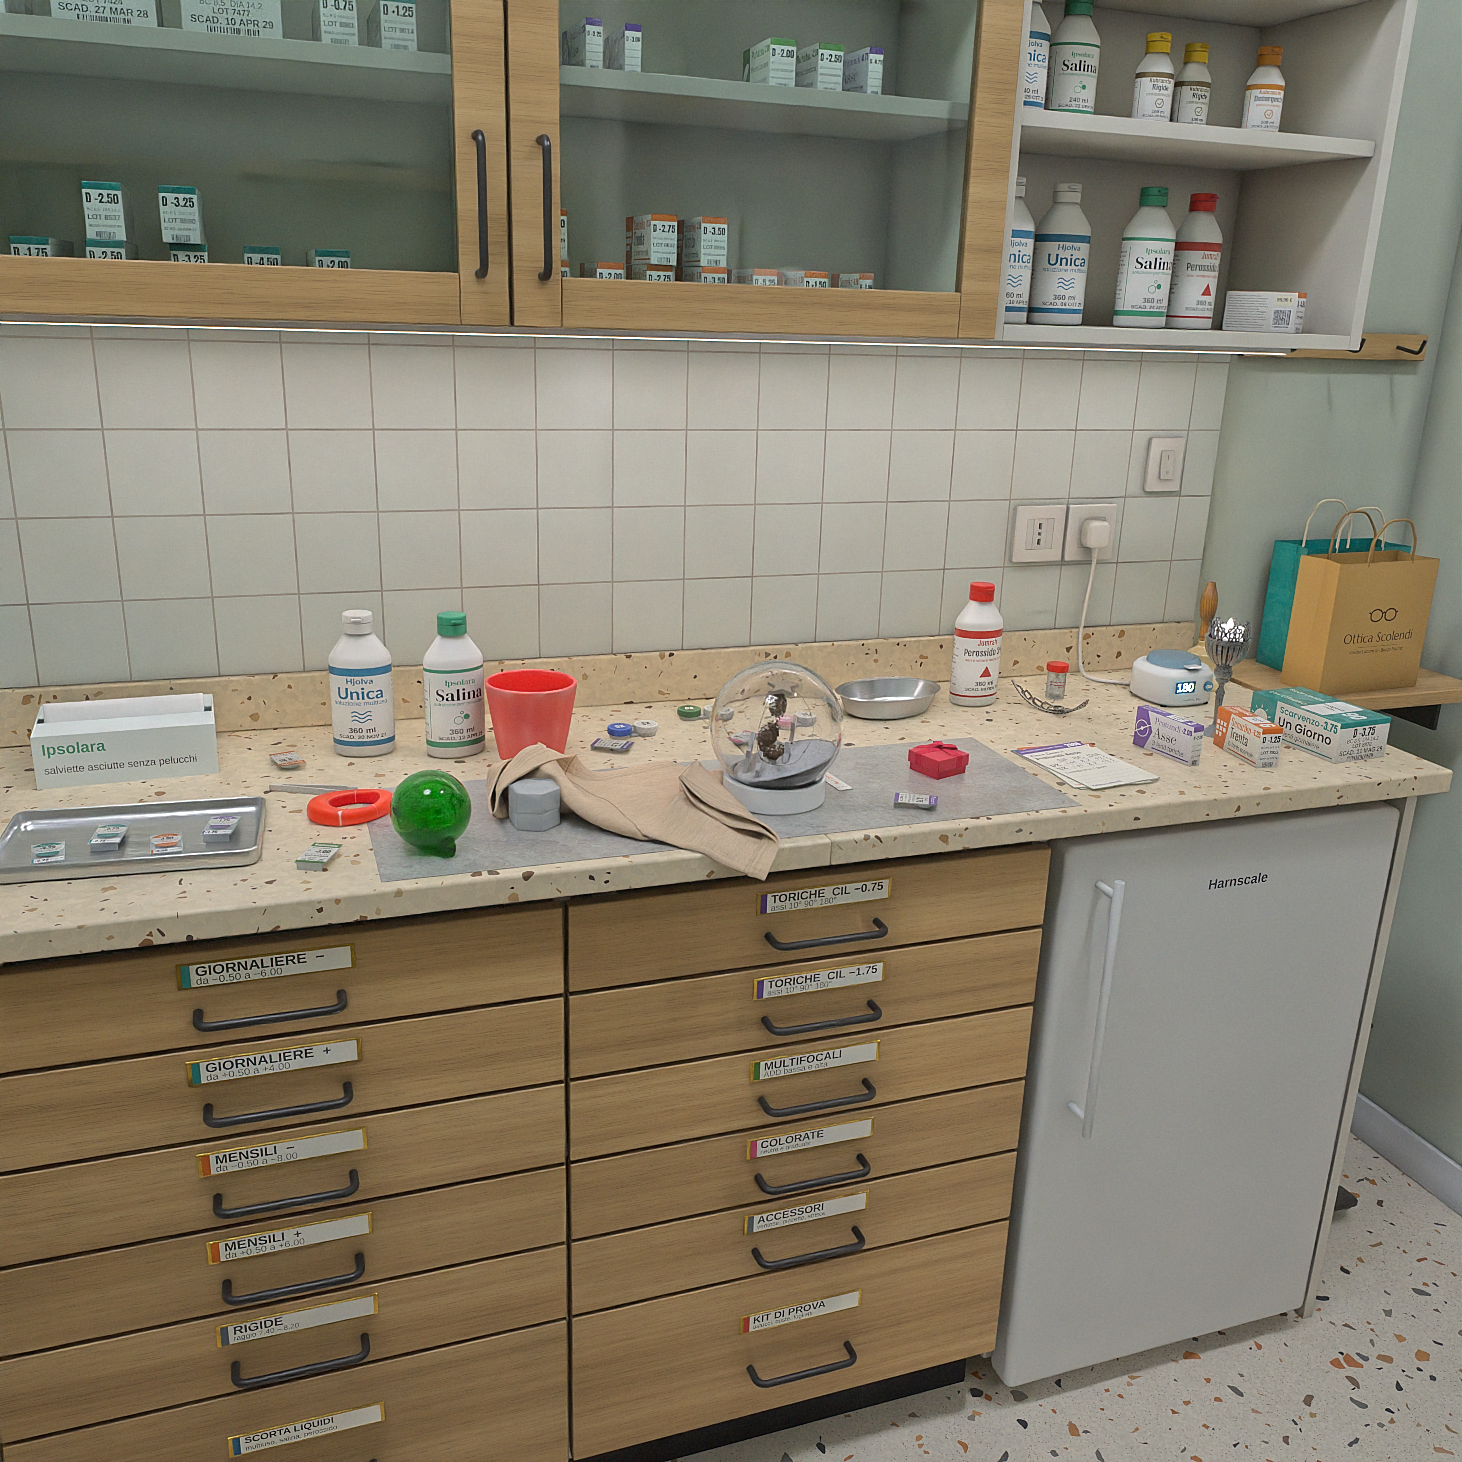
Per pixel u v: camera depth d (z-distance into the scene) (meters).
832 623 1.917
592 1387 1.536
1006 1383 1.782
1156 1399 1.827
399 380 1.616
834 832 1.415
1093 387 1.946
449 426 1.652
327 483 1.624
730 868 1.346
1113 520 2.016
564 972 1.381
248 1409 1.388
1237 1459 1.736
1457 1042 2.215
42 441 1.506
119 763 1.481
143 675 1.618
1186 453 2.036
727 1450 1.722
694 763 1.452
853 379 1.815
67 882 1.237
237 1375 1.348
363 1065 1.314
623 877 1.326
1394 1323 1.982
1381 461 2.178
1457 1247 2.150
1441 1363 1.908
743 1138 1.502
